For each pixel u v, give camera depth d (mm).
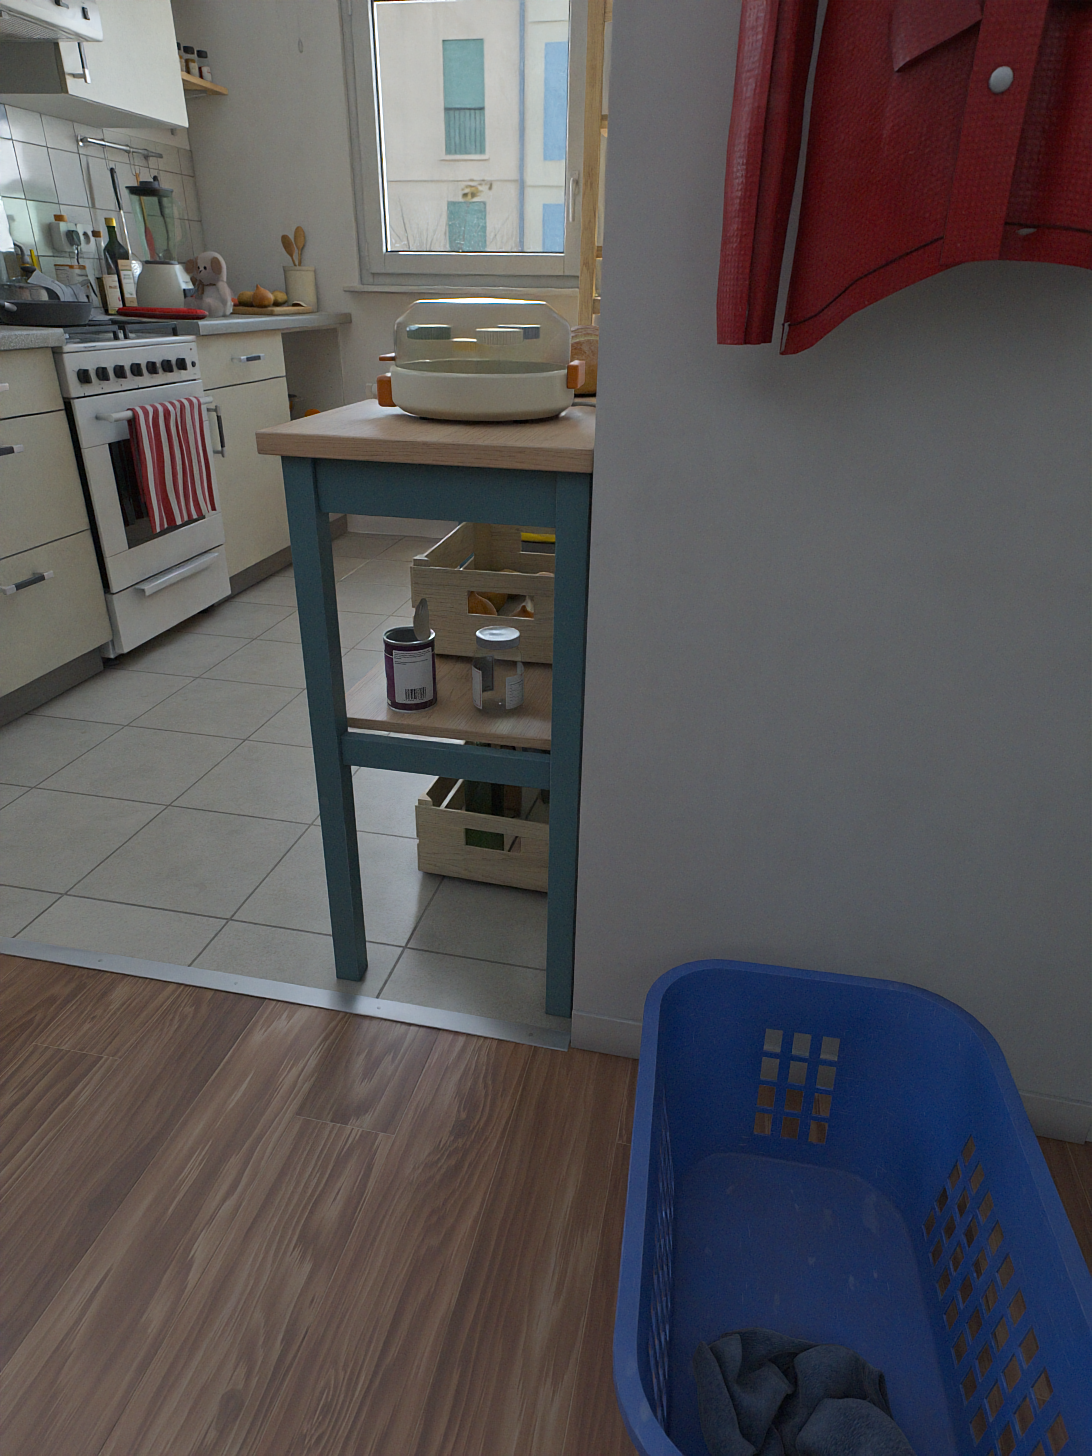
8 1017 1431
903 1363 988
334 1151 1214
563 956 1384
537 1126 1251
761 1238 1108
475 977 1515
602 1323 1021
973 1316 1038
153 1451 915
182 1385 966
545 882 1699
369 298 3766
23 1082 1317
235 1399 954
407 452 1088
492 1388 963
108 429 2480
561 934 1367
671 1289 1030
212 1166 1194
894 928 1178
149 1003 1457
